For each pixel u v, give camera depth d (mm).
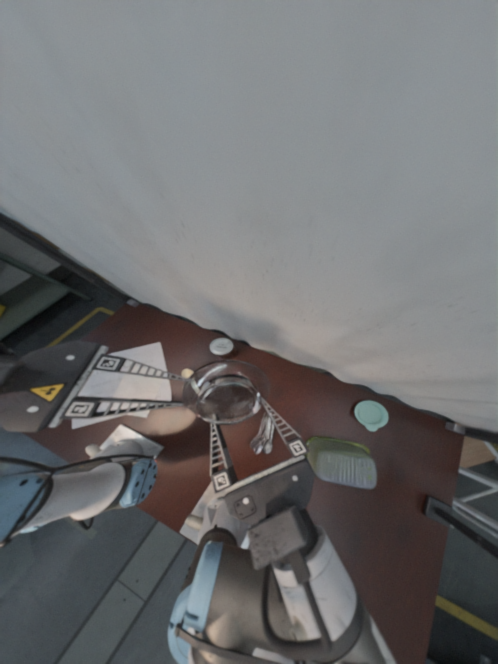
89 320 1548
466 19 51
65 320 1552
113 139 126
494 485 643
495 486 641
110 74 95
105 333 666
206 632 155
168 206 166
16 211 340
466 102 62
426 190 85
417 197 89
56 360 156
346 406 543
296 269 181
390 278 139
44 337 1482
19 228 378
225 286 285
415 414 530
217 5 62
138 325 678
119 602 851
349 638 117
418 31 56
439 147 73
